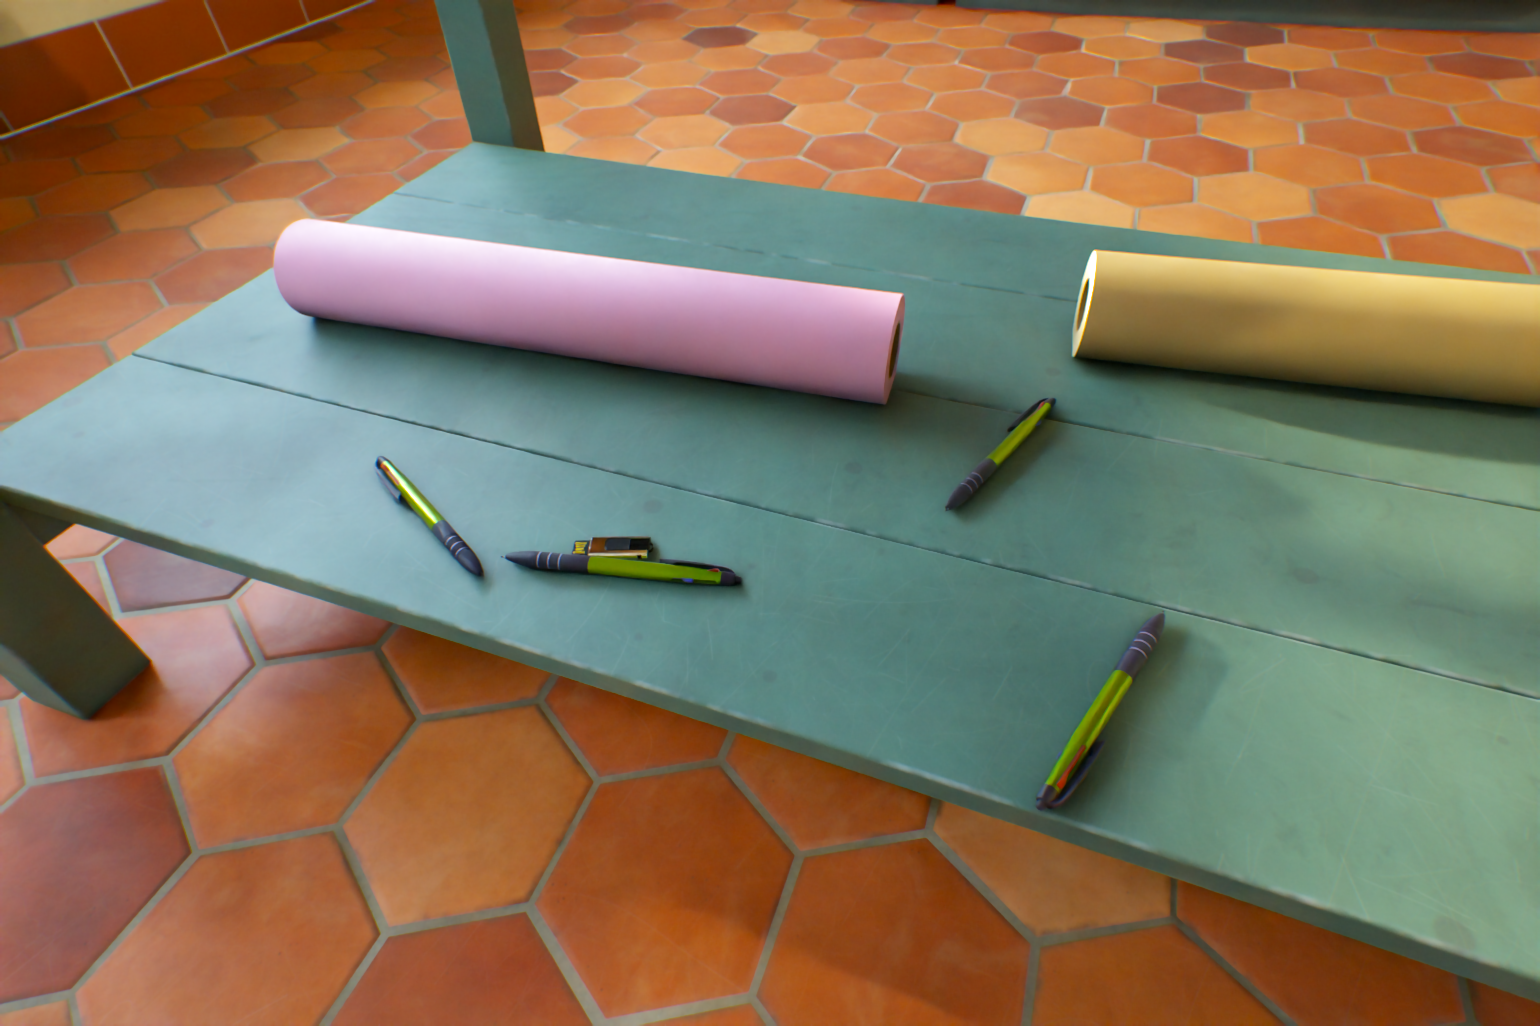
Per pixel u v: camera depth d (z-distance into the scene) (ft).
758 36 6.433
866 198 2.869
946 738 1.388
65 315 3.694
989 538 1.711
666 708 1.503
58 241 4.194
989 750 1.371
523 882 1.888
